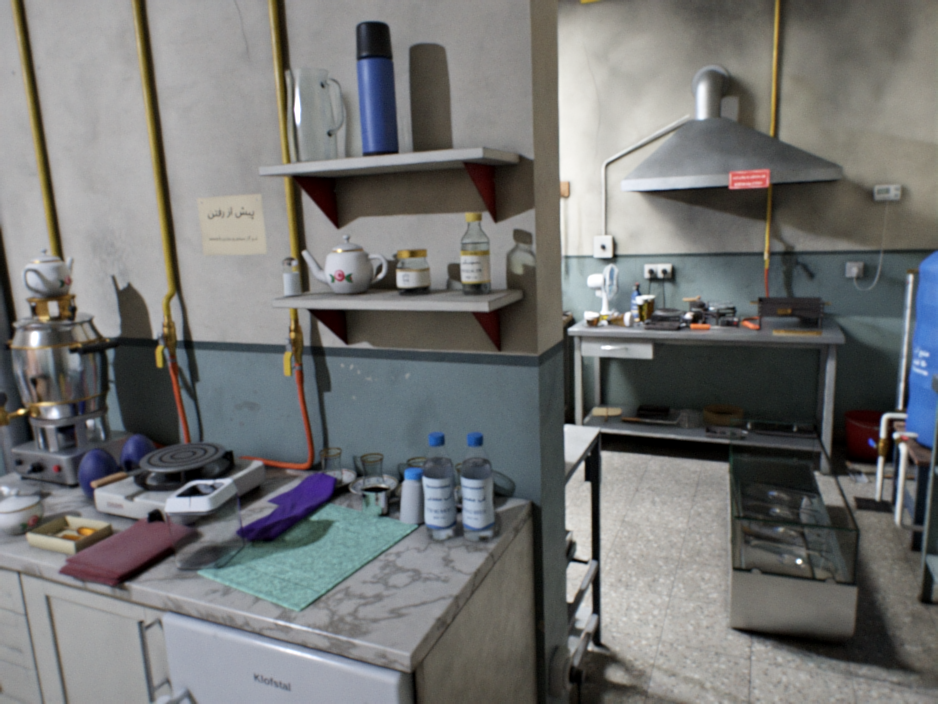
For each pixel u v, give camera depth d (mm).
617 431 4208
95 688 1431
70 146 1898
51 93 1888
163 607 1215
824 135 3971
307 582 1213
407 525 1420
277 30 1536
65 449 1752
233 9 1597
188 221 1778
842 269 4068
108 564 1272
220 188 1715
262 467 1656
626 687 2178
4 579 1489
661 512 3413
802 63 3946
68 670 1458
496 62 1371
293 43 1550
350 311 1629
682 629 2463
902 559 2871
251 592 1189
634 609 2599
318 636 1075
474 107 1408
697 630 2454
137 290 1902
